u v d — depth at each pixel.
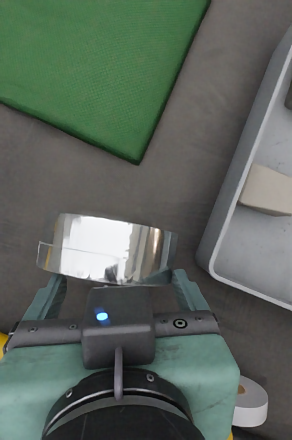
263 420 0.271
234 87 0.353
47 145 0.324
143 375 0.102
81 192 0.326
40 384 0.104
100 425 0.079
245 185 0.312
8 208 0.316
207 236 0.310
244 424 0.262
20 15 0.318
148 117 0.323
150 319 0.112
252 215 0.346
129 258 0.200
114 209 0.330
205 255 0.283
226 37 0.354
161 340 0.129
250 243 0.344
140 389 0.095
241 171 0.272
